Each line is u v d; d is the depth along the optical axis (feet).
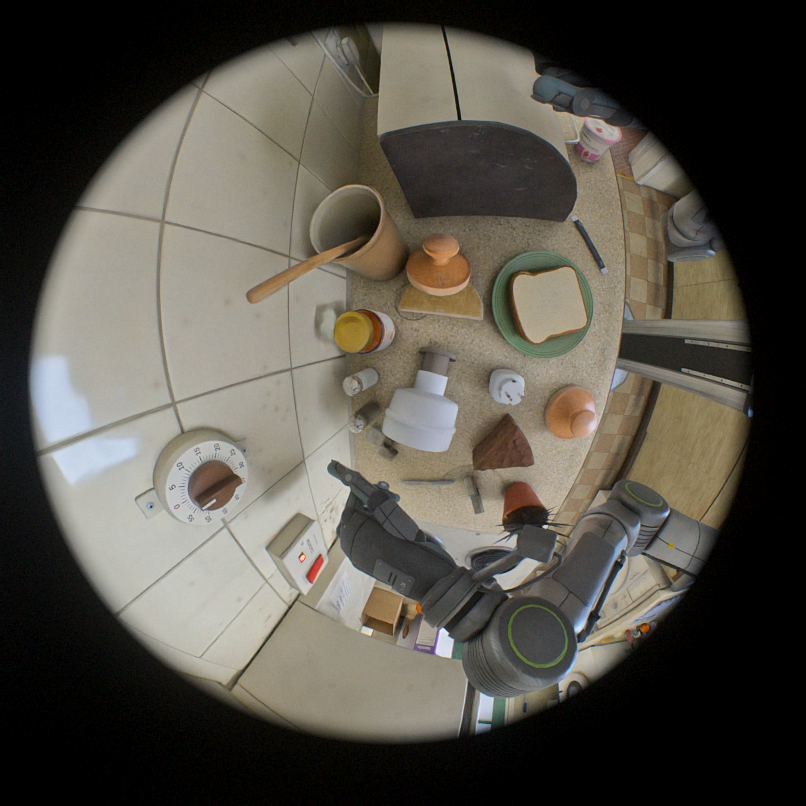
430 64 0.241
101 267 0.164
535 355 0.906
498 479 1.196
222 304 0.501
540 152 0.346
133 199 0.168
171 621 0.216
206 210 0.353
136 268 0.241
